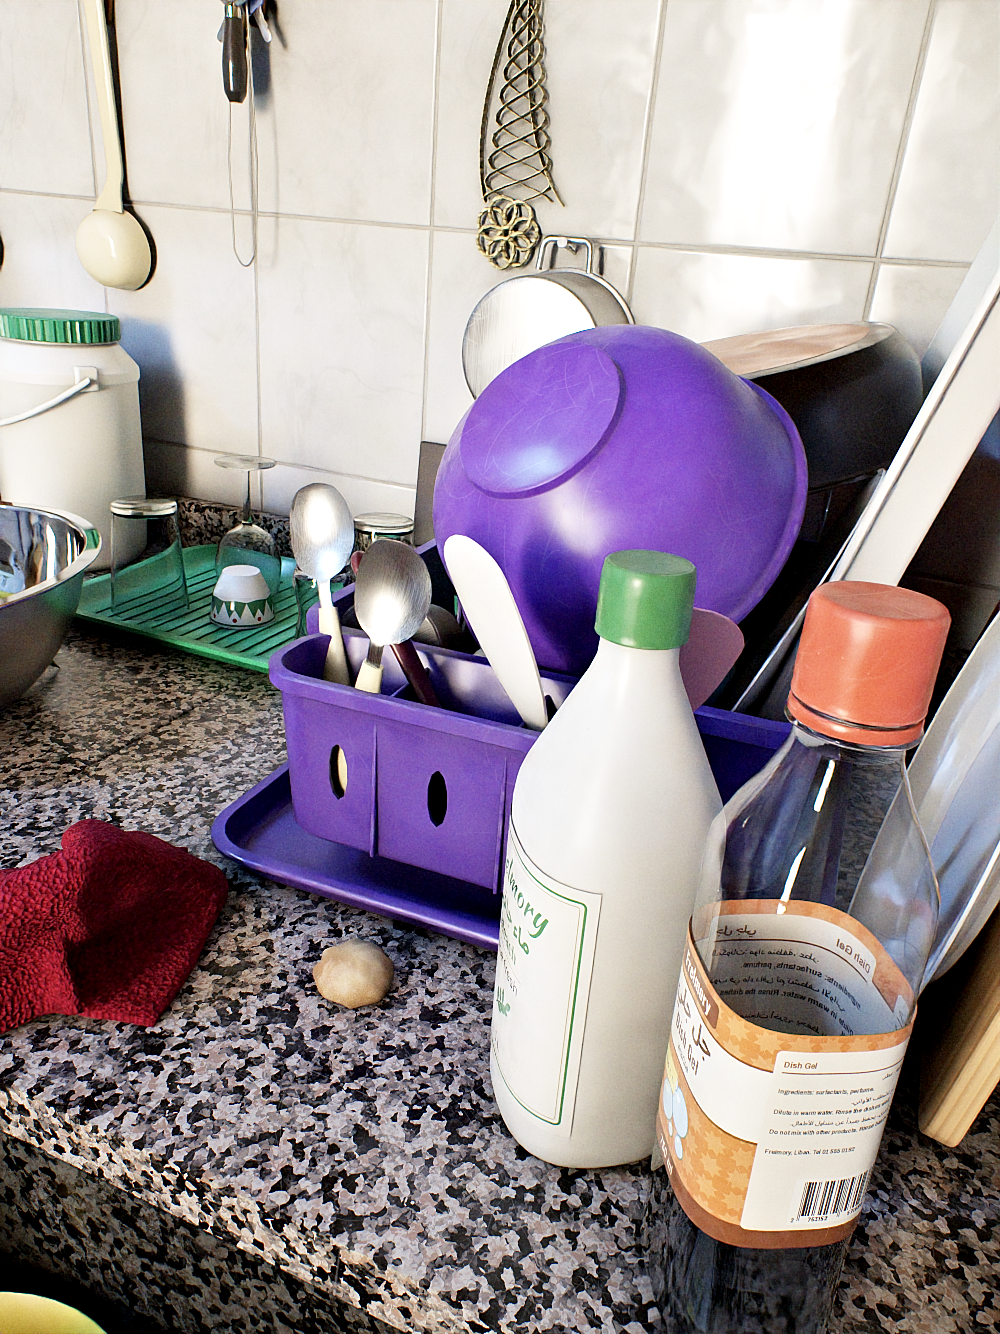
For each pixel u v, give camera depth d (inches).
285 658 21.98
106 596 39.26
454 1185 16.37
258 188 39.87
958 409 19.20
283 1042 18.91
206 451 45.18
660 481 19.78
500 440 21.32
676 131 33.24
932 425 19.42
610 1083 15.96
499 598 17.94
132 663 34.19
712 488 20.00
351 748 21.19
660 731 14.50
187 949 20.86
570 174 34.99
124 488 42.00
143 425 46.06
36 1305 18.33
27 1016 18.84
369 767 21.21
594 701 14.72
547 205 35.63
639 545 19.88
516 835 15.89
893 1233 16.22
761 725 20.36
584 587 20.33
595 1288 14.98
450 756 20.29
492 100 35.23
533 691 19.12
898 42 30.15
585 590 20.36
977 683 21.68
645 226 34.56
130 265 41.93
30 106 42.86
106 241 41.35
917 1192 16.96
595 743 14.55
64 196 43.72
